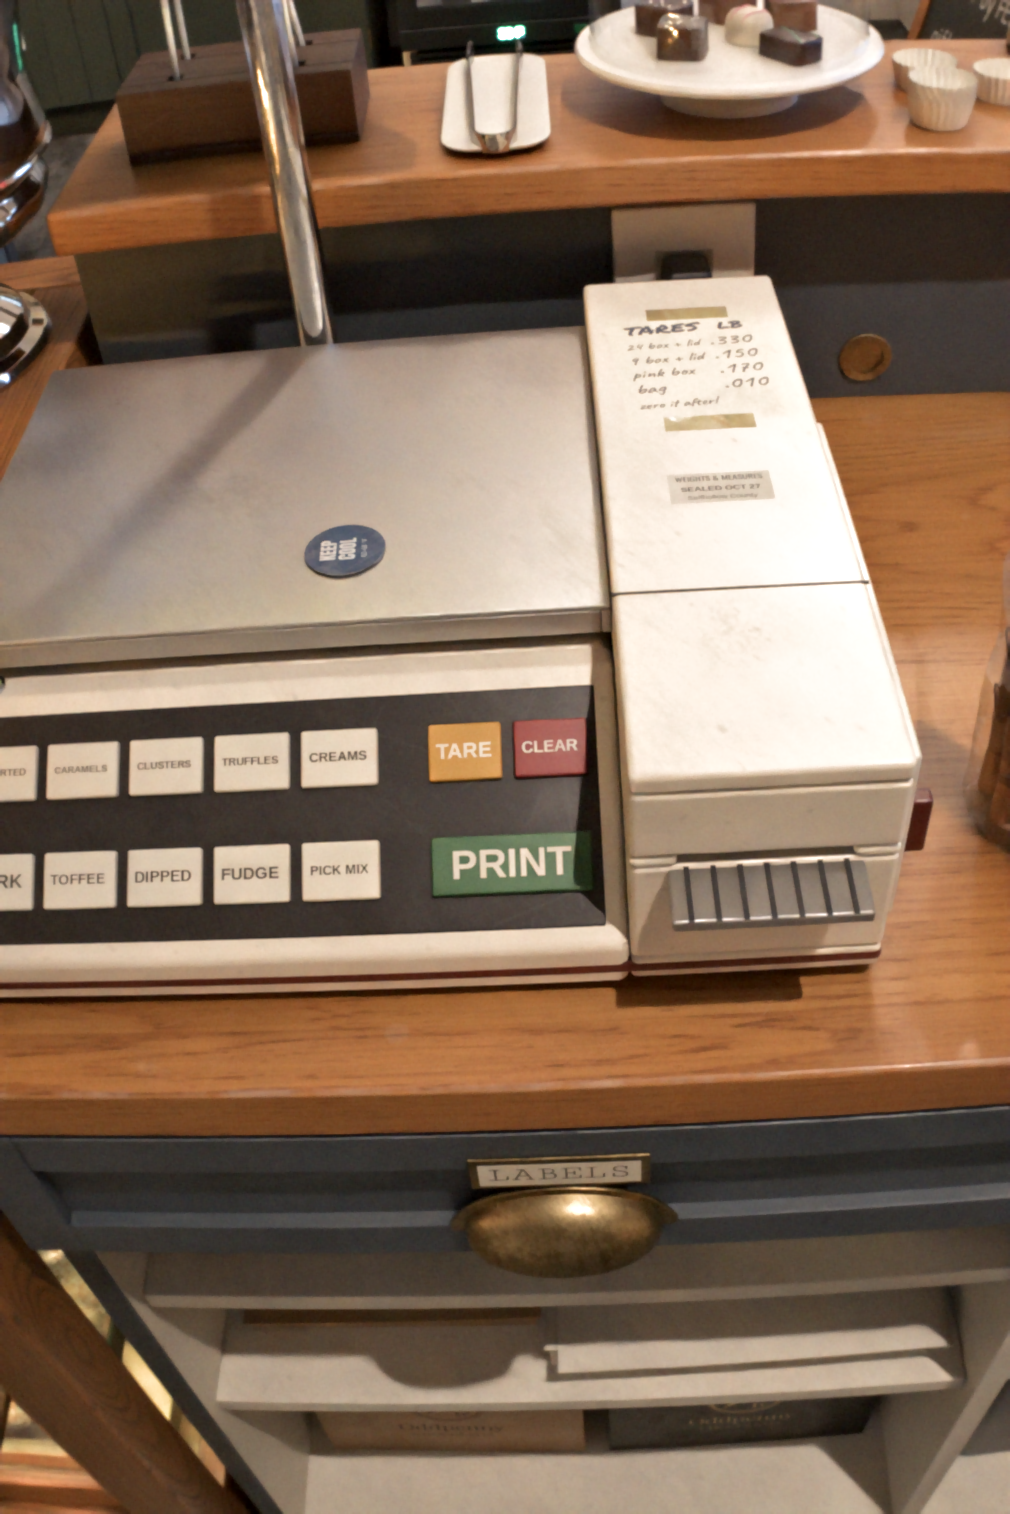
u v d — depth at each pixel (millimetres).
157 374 753
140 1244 666
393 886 572
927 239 802
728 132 764
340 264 826
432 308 846
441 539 620
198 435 703
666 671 526
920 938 583
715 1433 1153
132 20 3693
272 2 632
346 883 570
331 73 769
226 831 583
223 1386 930
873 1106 559
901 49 852
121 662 616
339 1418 1143
